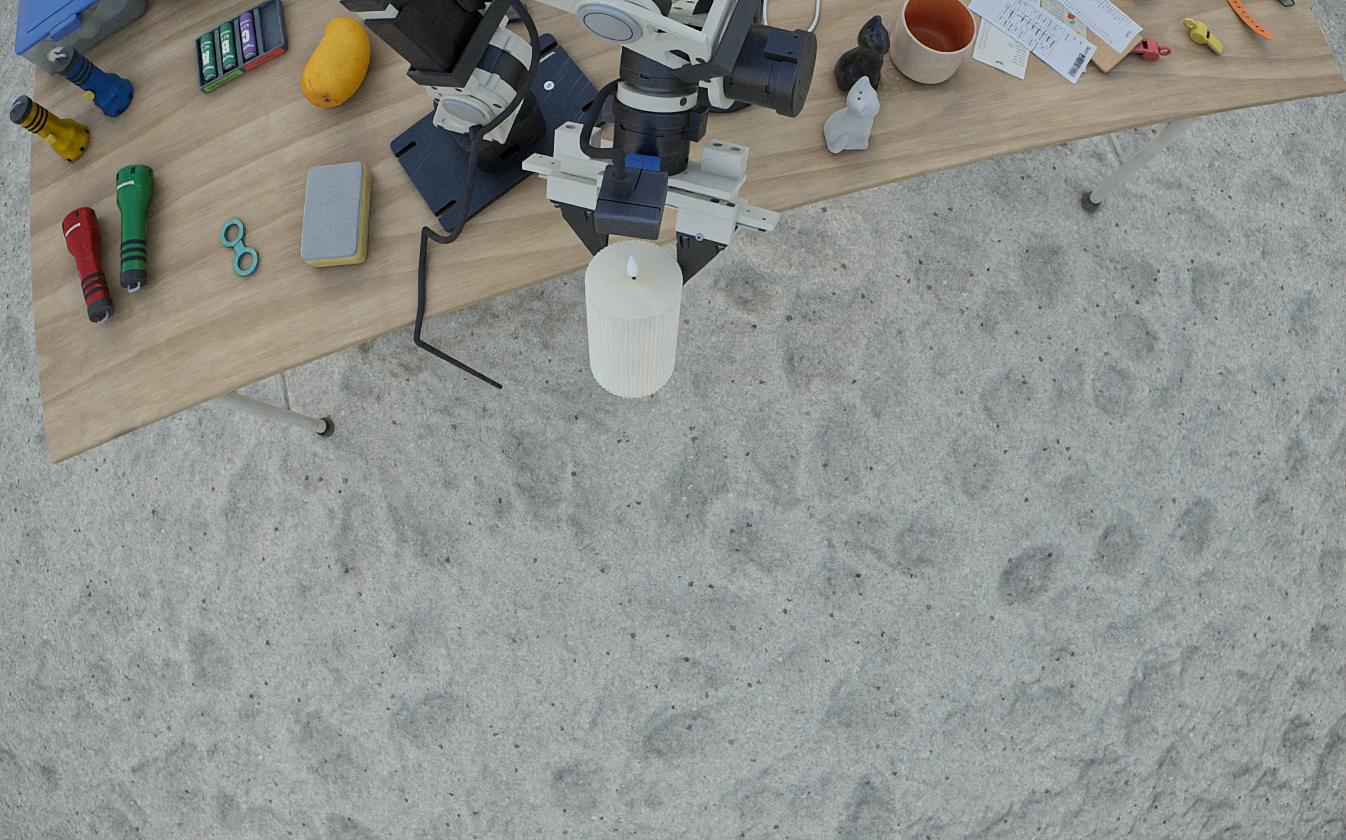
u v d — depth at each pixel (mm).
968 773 1535
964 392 1596
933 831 1525
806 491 1581
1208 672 1547
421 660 1554
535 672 1553
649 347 698
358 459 1586
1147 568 1567
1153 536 1572
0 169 1648
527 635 1559
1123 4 893
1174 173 1637
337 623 1559
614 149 522
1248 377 1600
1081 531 1574
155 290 862
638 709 1548
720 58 507
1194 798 1523
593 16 485
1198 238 1625
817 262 1617
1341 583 1560
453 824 1526
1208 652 1551
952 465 1585
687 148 624
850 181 870
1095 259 1619
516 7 616
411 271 863
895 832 1525
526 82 685
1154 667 1550
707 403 1595
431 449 1587
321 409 1591
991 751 1538
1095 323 1608
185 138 878
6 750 1520
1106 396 1596
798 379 1598
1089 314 1610
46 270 866
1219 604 1559
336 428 1588
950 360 1601
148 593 1561
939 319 1608
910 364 1601
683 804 1532
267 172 873
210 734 1536
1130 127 884
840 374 1599
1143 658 1551
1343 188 1640
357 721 1542
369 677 1550
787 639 1559
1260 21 895
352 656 1554
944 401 1595
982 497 1580
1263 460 1585
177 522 1574
